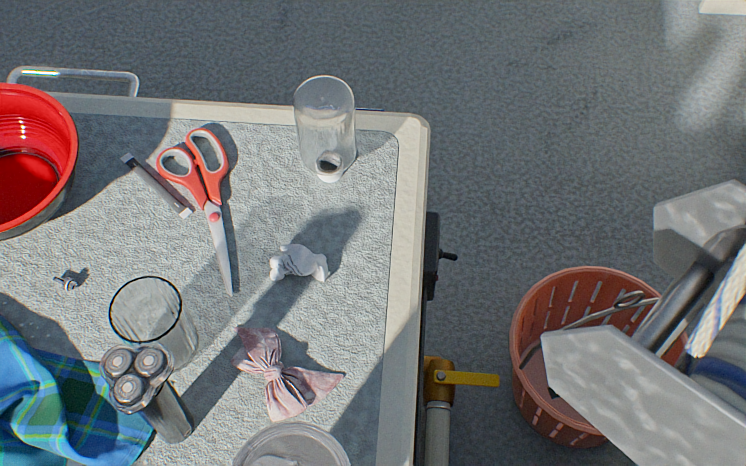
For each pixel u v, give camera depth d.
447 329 1.511
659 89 1.760
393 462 0.784
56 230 0.903
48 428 0.777
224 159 0.930
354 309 0.856
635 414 0.399
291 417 0.804
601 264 1.570
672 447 0.395
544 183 1.654
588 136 1.706
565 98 1.752
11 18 1.868
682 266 0.467
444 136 1.709
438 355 1.488
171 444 0.793
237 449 0.790
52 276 0.877
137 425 0.799
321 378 0.815
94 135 0.961
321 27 1.849
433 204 1.634
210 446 0.792
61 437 0.766
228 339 0.842
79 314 0.856
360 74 1.787
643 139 1.701
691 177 1.657
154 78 1.787
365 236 0.896
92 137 0.960
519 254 1.581
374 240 0.893
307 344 0.839
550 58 1.802
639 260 1.573
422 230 0.906
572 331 0.390
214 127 0.965
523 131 1.713
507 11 1.866
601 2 1.875
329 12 1.870
